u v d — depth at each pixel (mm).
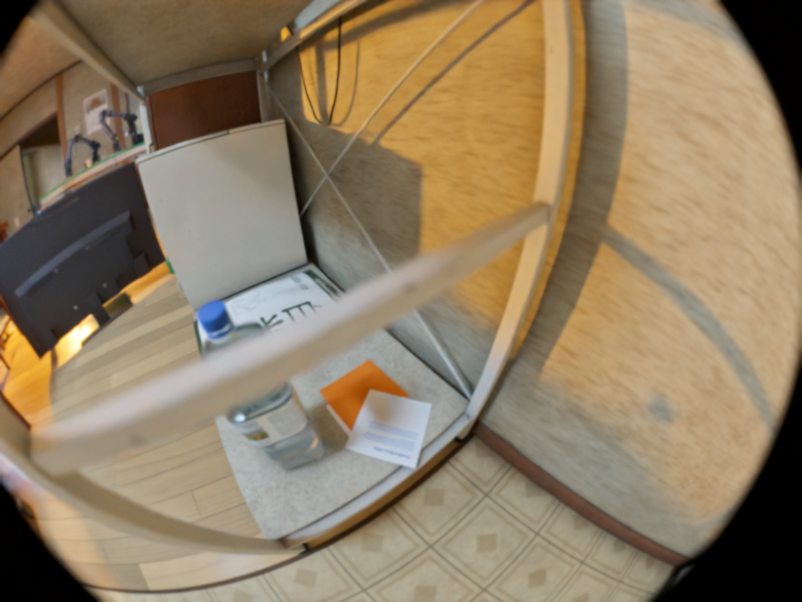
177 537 79
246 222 666
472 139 282
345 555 281
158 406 59
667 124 102
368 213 529
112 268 805
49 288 490
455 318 429
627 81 116
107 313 785
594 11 98
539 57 172
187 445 438
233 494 363
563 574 157
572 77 139
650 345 170
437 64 268
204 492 349
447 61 255
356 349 553
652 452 156
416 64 261
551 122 167
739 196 55
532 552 231
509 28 176
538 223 194
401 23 271
